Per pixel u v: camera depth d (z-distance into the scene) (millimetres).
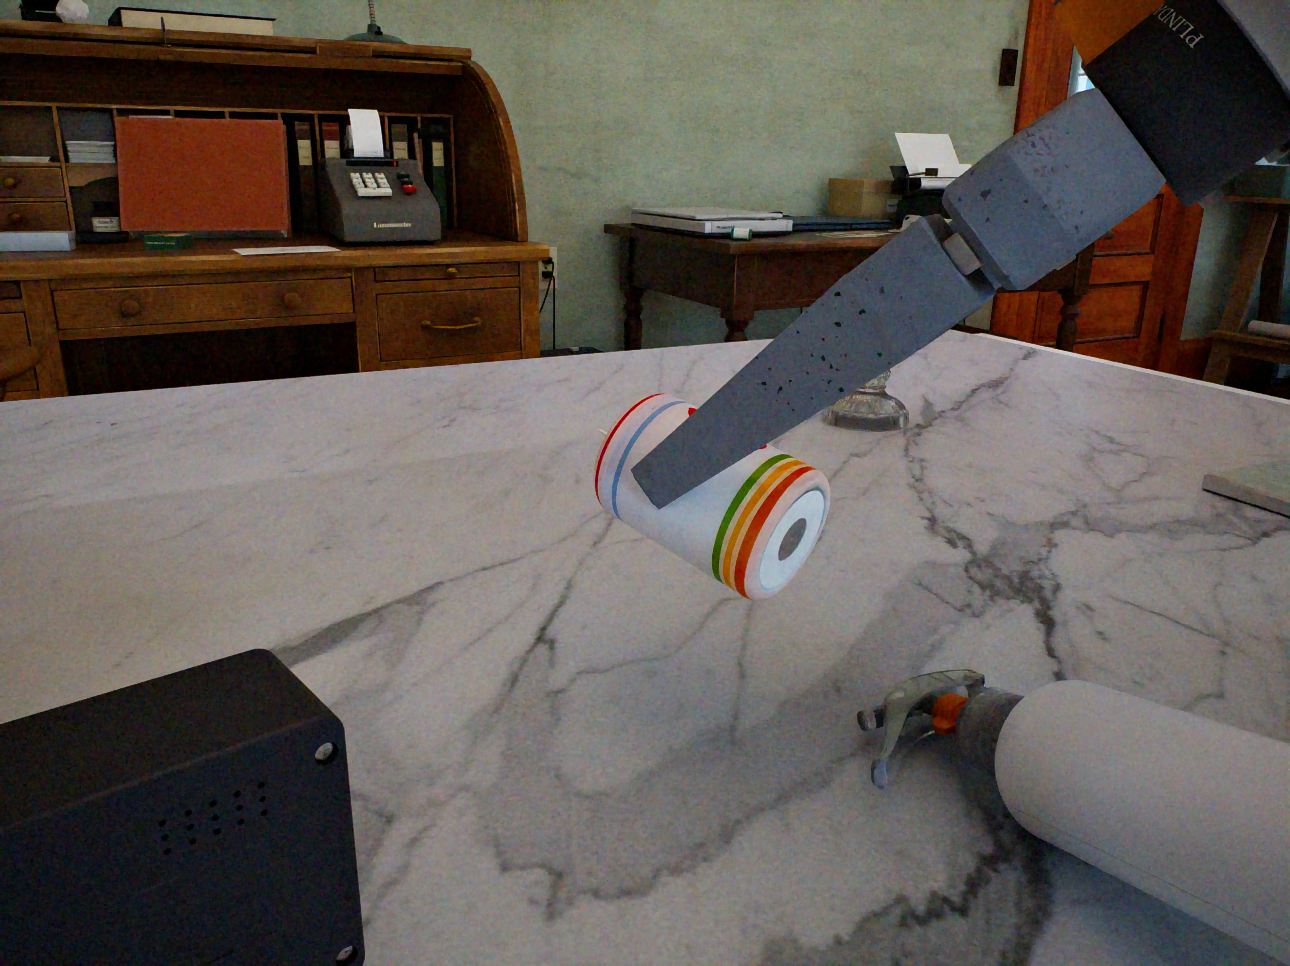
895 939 262
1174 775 246
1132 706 273
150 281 1639
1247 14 227
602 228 2832
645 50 2742
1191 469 663
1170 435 744
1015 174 232
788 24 2924
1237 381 4414
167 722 217
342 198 1816
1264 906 220
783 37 2928
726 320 2355
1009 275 237
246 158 1915
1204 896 235
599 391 854
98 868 196
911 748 347
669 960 254
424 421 752
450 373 914
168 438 699
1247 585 484
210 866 212
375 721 358
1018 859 293
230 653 404
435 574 482
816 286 2418
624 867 287
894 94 3169
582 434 724
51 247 1673
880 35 3082
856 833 303
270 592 460
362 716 361
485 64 2554
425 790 320
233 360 2393
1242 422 784
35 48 1753
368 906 271
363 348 1829
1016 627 437
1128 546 530
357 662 399
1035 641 424
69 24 1819
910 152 2880
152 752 206
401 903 272
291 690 231
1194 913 244
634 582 477
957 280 241
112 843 197
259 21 2019
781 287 2371
